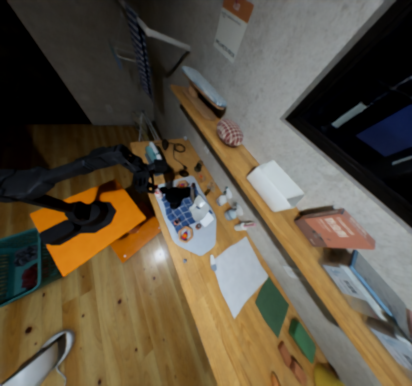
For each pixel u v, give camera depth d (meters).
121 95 1.681
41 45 1.079
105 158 0.281
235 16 0.427
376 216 0.300
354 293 0.293
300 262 0.334
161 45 0.995
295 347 0.568
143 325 0.941
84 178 1.372
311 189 0.403
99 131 1.798
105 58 1.326
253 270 0.695
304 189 0.421
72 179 1.323
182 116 1.106
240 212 0.662
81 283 0.947
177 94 0.651
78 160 0.292
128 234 1.219
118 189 0.744
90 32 1.145
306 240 0.387
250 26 0.398
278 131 0.432
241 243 0.761
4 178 0.273
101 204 0.661
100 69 1.377
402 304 0.270
